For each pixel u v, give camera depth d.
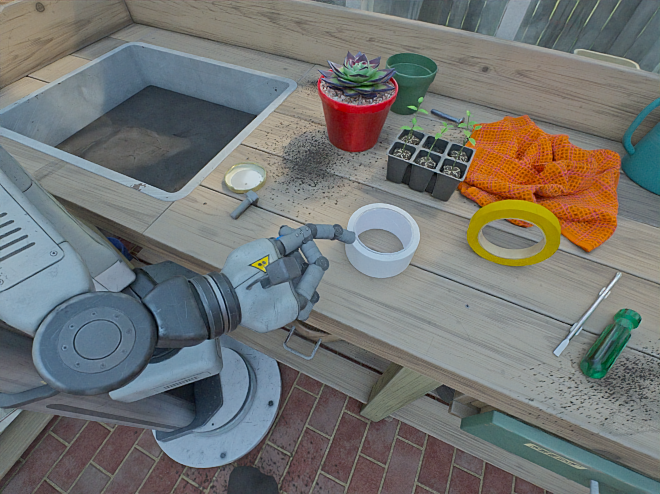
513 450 0.466
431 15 1.121
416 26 0.619
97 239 0.422
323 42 0.722
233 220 0.477
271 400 1.101
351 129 0.527
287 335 1.064
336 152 0.577
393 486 1.006
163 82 0.879
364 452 1.059
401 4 0.937
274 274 0.236
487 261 0.446
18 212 0.209
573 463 0.393
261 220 0.479
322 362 1.016
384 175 0.544
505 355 0.368
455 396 0.524
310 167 0.553
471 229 0.416
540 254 0.397
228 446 1.018
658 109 0.552
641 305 0.410
